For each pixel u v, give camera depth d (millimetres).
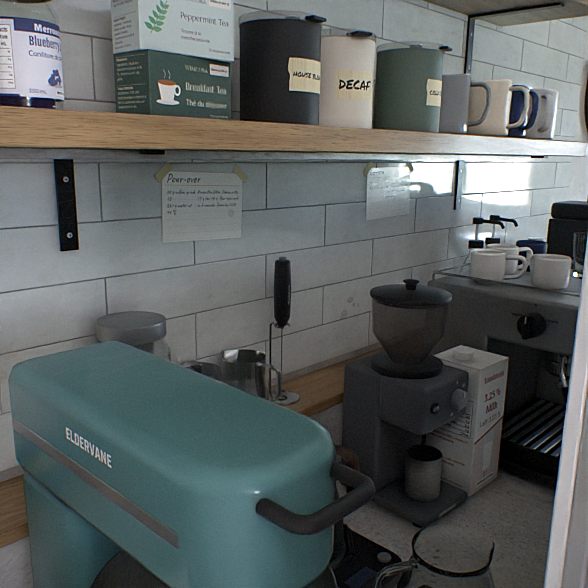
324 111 922
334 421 1115
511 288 1104
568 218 1495
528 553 893
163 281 918
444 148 978
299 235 1113
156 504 438
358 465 924
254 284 1053
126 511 470
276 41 791
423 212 1393
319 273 1170
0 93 588
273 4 978
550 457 1056
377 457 986
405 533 936
